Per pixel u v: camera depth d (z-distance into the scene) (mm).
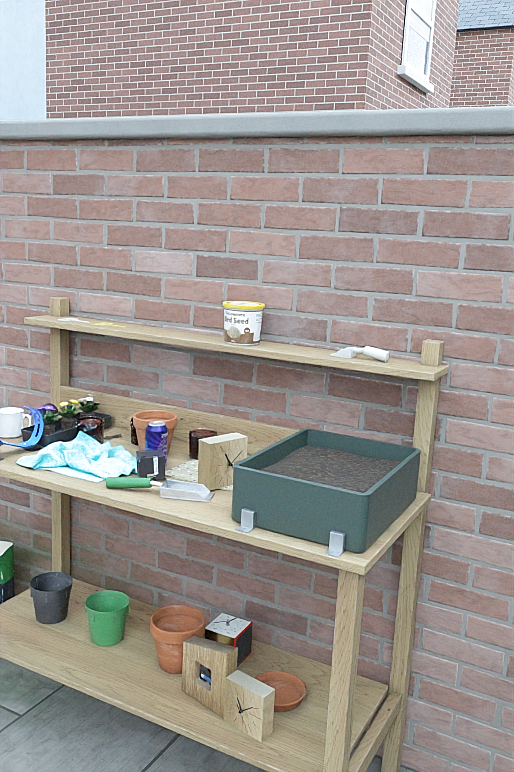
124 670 2040
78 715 2282
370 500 1499
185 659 1939
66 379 2462
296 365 2092
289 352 1930
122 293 2342
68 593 2261
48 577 2327
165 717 1854
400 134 1831
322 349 2006
